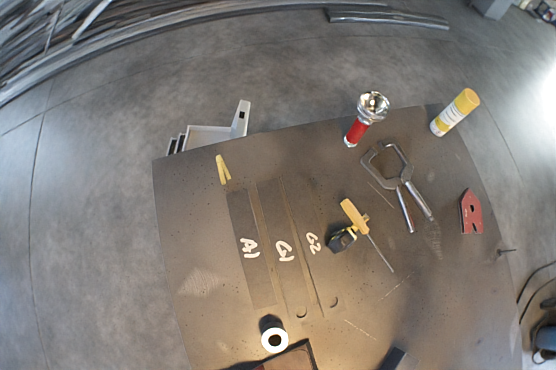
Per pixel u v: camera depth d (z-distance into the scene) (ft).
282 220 1.920
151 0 6.310
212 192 2.001
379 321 1.679
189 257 1.811
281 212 1.941
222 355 1.558
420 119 2.377
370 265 1.840
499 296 1.711
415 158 2.200
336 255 1.863
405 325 1.661
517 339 1.509
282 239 1.868
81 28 5.800
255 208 1.971
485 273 1.804
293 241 1.866
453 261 1.852
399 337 1.625
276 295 1.744
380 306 1.723
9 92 5.385
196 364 1.516
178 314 1.650
